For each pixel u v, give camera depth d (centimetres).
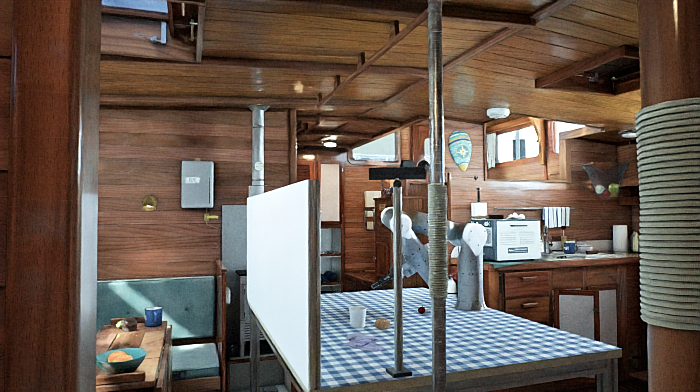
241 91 294.3
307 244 127.4
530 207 403.5
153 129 320.5
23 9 35.2
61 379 35.1
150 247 317.1
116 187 311.6
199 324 320.2
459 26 204.1
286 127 351.2
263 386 337.4
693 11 60.2
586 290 333.2
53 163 35.5
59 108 35.8
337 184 576.3
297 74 263.9
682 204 59.6
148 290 307.4
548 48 229.1
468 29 208.2
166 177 322.1
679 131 60.1
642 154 64.4
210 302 321.5
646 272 64.5
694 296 59.0
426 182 463.4
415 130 616.0
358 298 265.0
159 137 321.6
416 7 176.9
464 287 231.2
